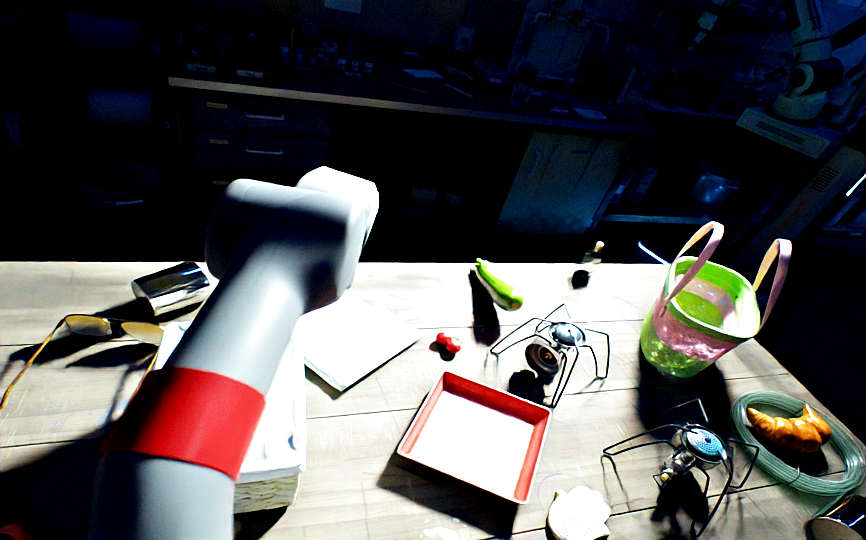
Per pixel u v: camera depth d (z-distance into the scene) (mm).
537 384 858
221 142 1787
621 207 2784
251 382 186
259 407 182
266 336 203
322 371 776
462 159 2644
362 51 2258
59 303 795
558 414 813
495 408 786
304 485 635
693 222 2893
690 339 873
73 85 1950
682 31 2588
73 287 828
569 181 2305
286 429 565
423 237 2496
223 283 221
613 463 756
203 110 1693
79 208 2143
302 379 602
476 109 1910
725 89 2616
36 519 546
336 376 765
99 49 1810
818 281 2959
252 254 233
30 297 793
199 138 1758
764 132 1837
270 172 1917
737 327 940
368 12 2175
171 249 2045
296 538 583
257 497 573
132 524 139
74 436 628
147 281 774
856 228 3553
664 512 705
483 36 2366
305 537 585
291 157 1892
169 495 145
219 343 189
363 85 1876
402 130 2619
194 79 1592
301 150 1882
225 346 188
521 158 2146
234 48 1768
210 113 1705
